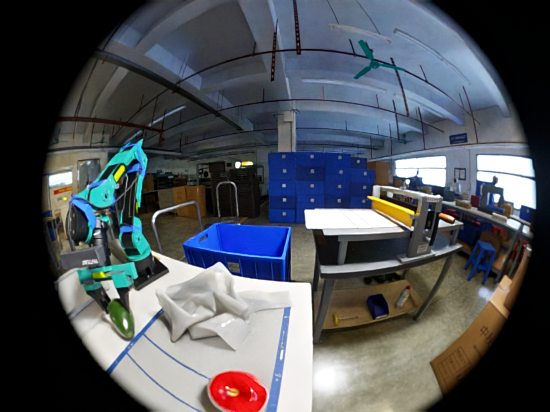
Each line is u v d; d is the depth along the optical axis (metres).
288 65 2.000
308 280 1.363
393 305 0.684
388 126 5.055
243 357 0.137
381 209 0.732
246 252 1.045
